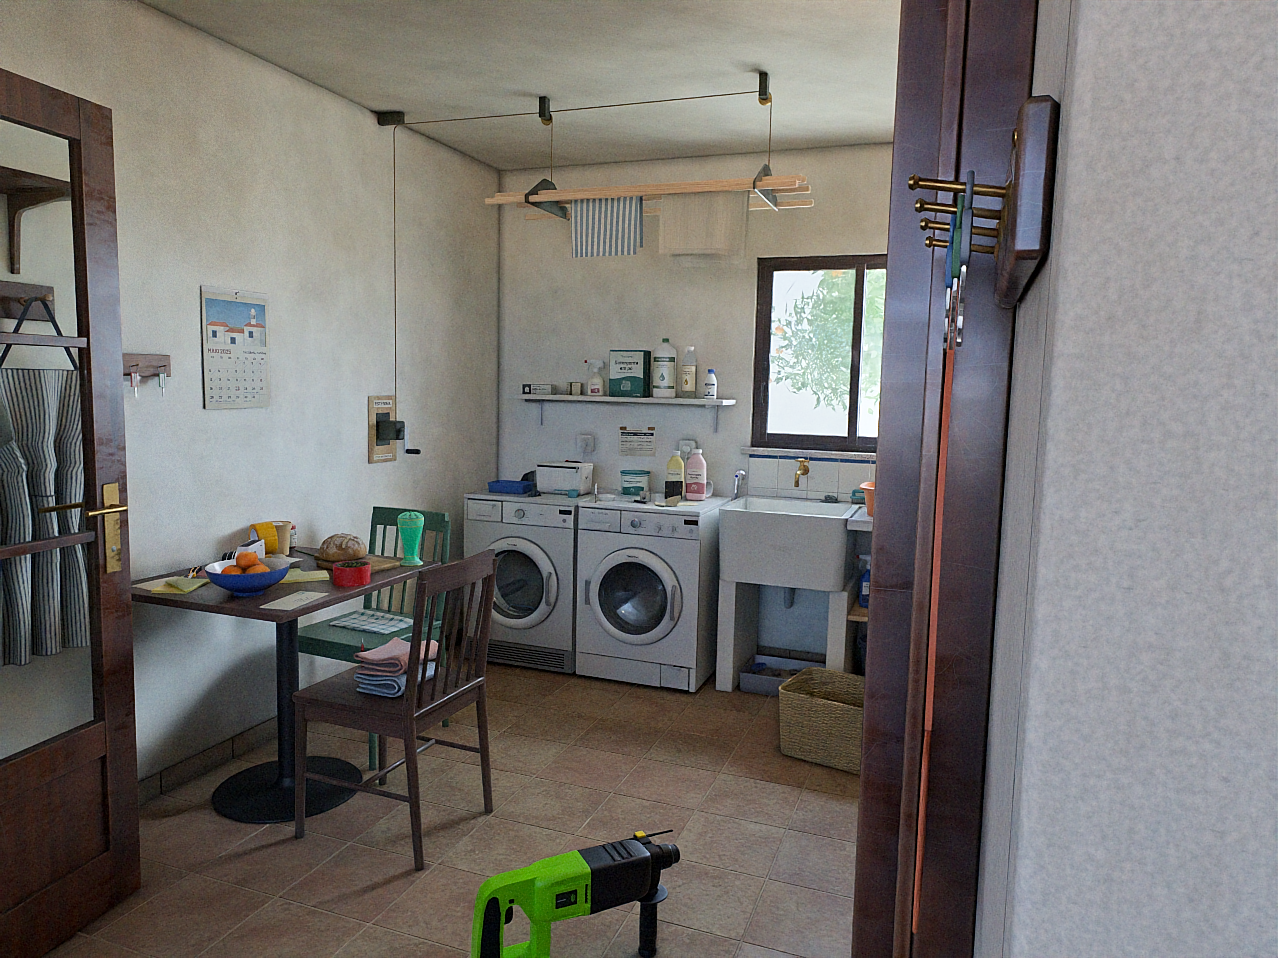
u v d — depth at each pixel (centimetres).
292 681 293.5
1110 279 27.9
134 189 271.8
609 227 343.5
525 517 418.5
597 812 287.6
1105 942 29.8
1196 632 28.0
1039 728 29.9
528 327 479.1
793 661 423.4
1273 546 27.0
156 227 279.8
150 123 275.7
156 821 276.1
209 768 311.6
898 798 67.1
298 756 264.6
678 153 431.2
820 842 272.2
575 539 413.3
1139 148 27.3
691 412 450.1
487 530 427.1
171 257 285.6
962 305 36.2
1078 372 28.5
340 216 359.7
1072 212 28.2
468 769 317.0
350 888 242.3
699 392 447.6
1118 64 27.3
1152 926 29.2
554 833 273.7
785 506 424.5
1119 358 28.0
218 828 272.6
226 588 257.1
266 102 319.4
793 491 434.4
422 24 281.3
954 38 54.3
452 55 307.5
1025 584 34.1
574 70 319.3
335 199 356.3
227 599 257.9
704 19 272.1
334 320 359.9
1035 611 29.9
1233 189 26.6
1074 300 28.4
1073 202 28.2
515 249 477.7
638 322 456.1
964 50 54.3
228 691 318.8
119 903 233.6
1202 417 27.4
